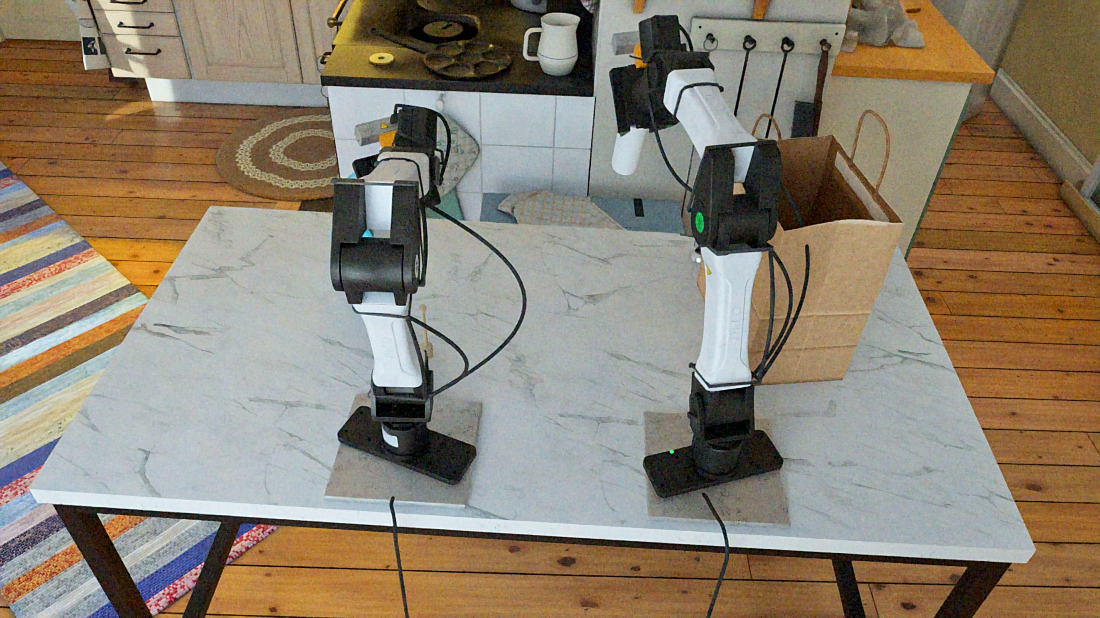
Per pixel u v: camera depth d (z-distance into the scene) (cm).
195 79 360.6
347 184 90.7
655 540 114.7
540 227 166.0
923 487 120.4
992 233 316.4
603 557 201.4
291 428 123.6
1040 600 197.4
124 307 261.5
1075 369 260.0
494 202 223.6
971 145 369.3
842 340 130.4
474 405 127.4
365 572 195.4
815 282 122.4
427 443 120.1
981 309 280.8
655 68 113.5
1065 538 211.2
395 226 90.4
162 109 361.5
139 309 261.1
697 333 143.8
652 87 115.6
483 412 127.8
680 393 132.7
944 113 224.7
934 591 198.1
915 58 220.4
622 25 204.2
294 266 153.0
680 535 113.7
